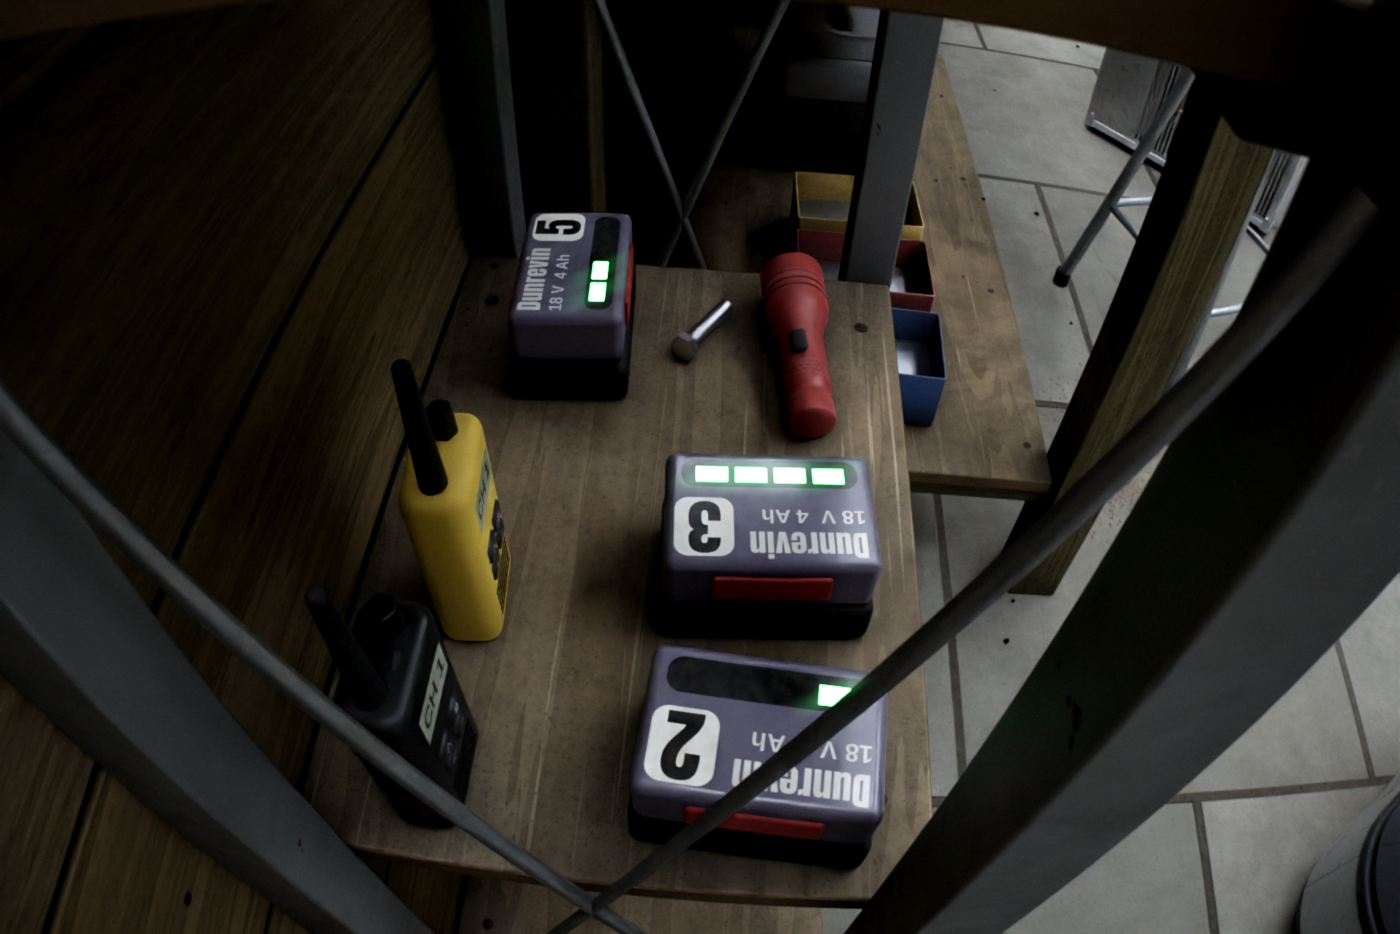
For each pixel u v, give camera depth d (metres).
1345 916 0.712
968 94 1.942
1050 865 0.239
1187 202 0.685
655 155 0.622
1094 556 1.165
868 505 0.460
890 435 0.579
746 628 0.473
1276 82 0.105
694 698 0.390
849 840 0.378
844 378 0.609
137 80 0.249
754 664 0.402
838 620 0.468
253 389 0.367
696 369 0.608
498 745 0.439
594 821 0.418
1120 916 0.865
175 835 0.302
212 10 0.286
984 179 1.716
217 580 0.342
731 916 0.740
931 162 1.374
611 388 0.576
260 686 0.382
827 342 0.630
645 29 1.676
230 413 0.346
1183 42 0.103
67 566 0.194
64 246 0.227
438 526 0.395
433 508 0.389
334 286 0.440
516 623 0.483
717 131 0.606
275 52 0.342
